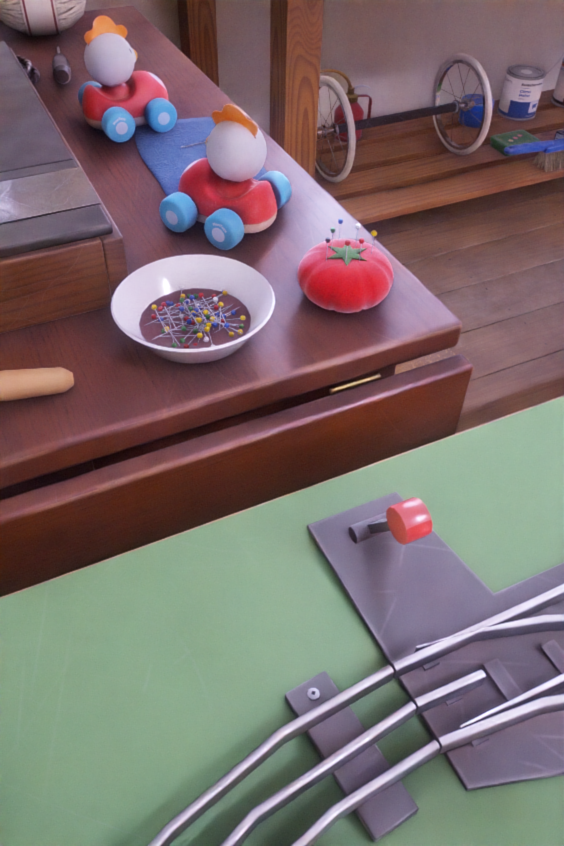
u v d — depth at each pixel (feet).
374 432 1.723
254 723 1.039
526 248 6.453
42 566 1.522
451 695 1.040
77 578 1.203
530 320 5.714
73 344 1.628
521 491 1.349
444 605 1.165
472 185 5.886
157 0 5.590
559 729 1.029
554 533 1.283
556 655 1.099
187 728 1.033
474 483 1.361
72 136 2.375
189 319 1.626
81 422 1.457
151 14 5.637
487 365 5.324
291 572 1.218
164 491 1.532
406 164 6.128
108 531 1.540
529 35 7.268
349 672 1.095
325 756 0.993
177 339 1.603
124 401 1.501
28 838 0.931
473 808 0.965
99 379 1.548
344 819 0.953
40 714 1.044
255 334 1.664
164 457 1.502
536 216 6.848
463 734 0.988
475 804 0.968
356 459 1.765
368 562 1.220
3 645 1.117
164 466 1.488
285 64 4.196
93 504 1.464
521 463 1.398
